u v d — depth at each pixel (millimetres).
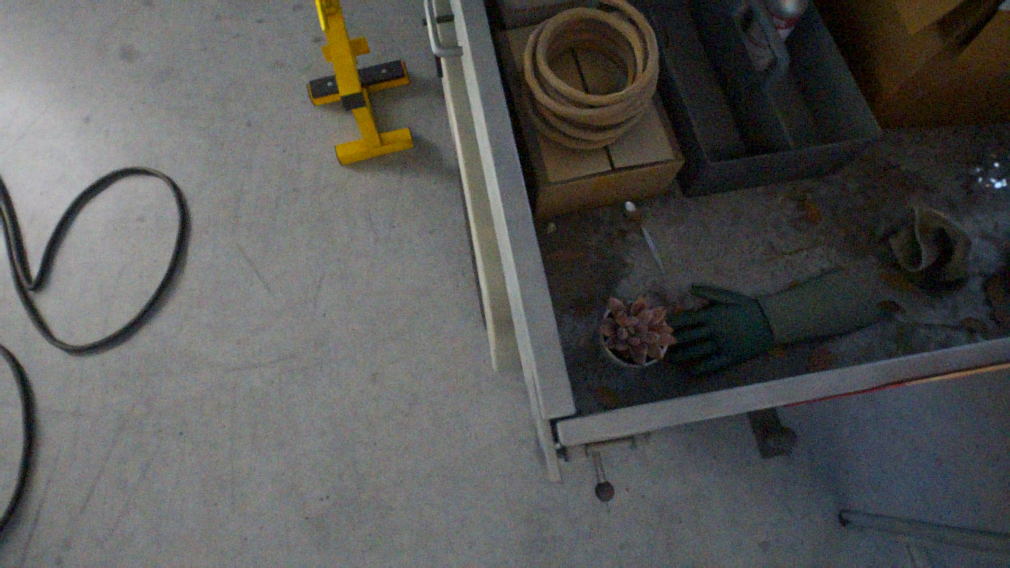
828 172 816
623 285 771
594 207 808
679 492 1229
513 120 806
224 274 1441
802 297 734
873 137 734
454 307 1399
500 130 645
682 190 815
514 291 631
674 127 806
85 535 1212
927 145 851
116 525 1219
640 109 684
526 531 1204
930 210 739
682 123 777
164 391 1329
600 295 765
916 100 791
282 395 1321
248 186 1540
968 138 854
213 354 1361
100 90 1673
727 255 786
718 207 815
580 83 766
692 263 782
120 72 1699
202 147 1591
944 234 752
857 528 1142
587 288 769
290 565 1185
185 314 1401
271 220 1499
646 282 772
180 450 1277
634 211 811
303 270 1442
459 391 1319
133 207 1520
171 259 1441
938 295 759
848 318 723
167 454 1274
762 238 795
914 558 993
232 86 1673
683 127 776
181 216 1489
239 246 1471
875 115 823
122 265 1455
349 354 1357
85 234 1490
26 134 1616
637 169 721
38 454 1278
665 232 801
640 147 728
